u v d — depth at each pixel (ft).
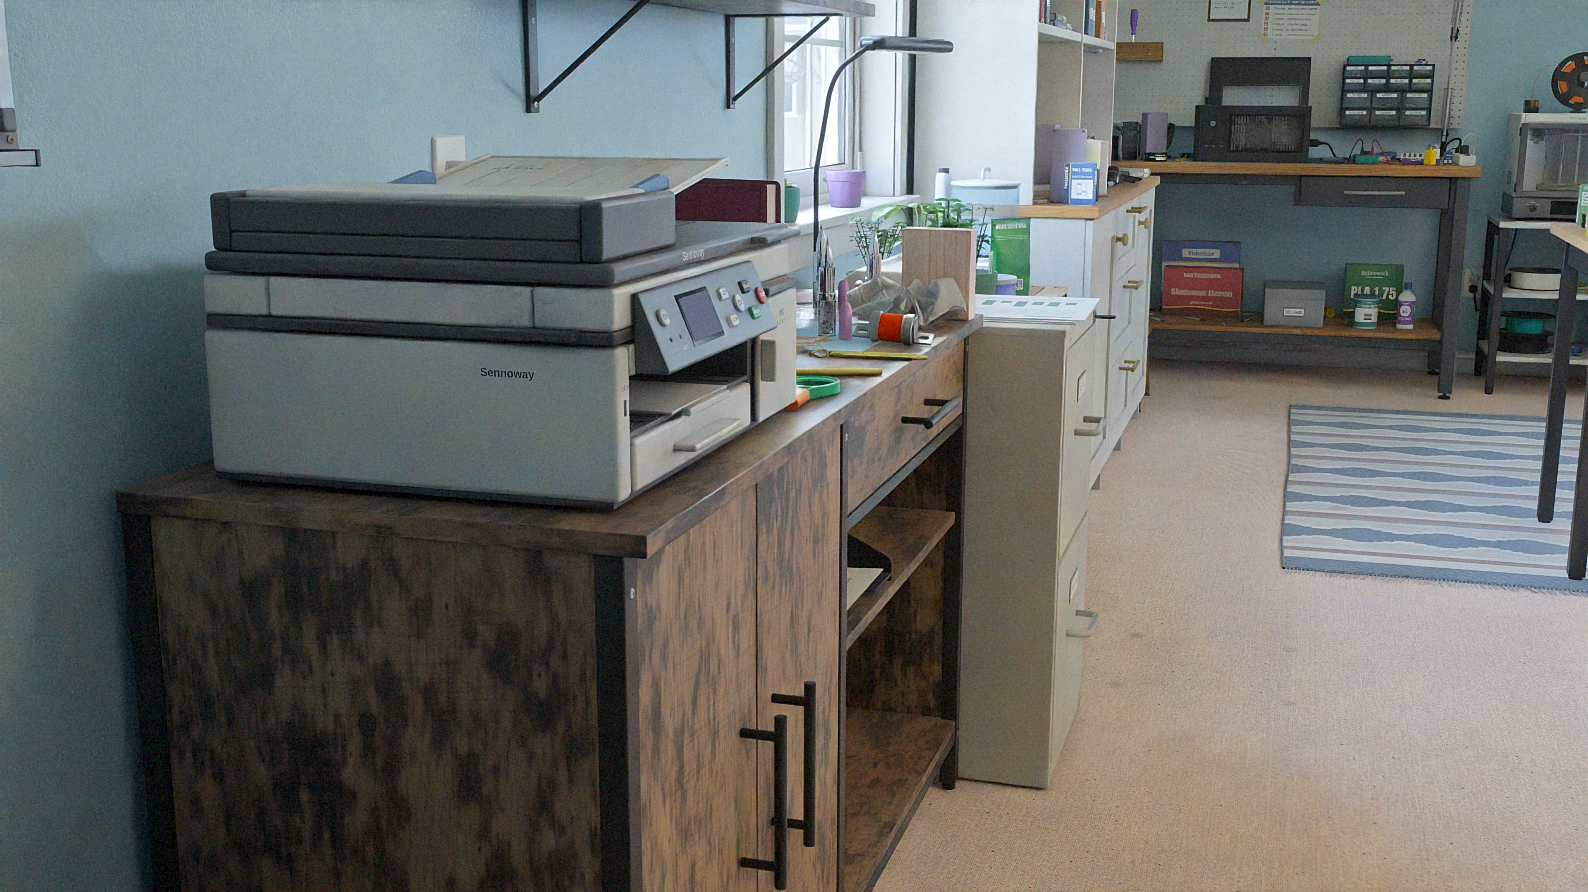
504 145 6.462
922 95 12.785
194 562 4.344
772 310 5.073
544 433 4.085
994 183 11.863
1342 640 10.697
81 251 4.260
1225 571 12.247
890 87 12.431
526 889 4.245
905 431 6.790
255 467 4.358
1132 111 21.601
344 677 4.278
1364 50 20.624
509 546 4.024
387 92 5.619
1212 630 10.892
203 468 4.604
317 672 4.300
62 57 4.151
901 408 6.693
